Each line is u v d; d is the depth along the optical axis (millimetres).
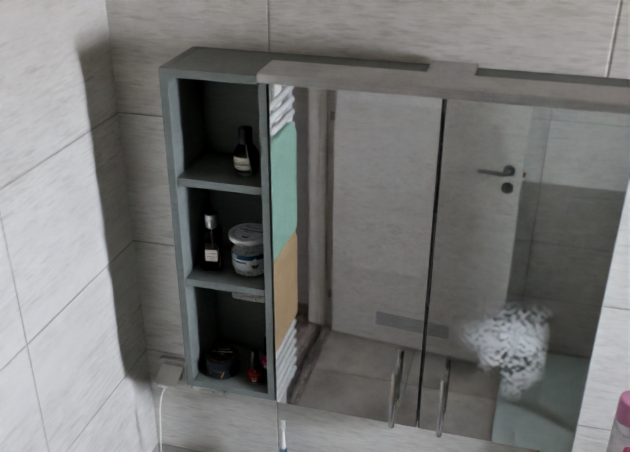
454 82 1209
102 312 1644
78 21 1417
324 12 1393
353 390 1566
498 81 1215
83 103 1468
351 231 1401
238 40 1460
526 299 1369
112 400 1740
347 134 1317
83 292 1557
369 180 1345
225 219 1640
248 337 1769
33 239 1368
